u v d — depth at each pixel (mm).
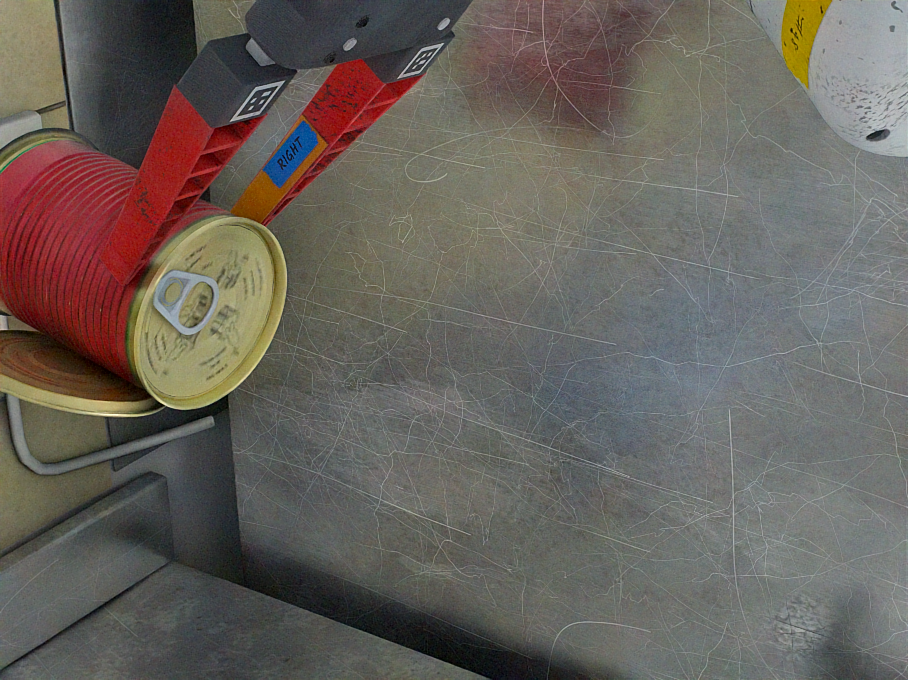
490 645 993
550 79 835
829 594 847
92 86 971
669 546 893
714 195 806
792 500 840
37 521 1009
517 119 854
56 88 950
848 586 839
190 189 666
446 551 986
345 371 982
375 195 924
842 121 469
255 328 768
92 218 729
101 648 1008
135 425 1059
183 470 1111
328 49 622
